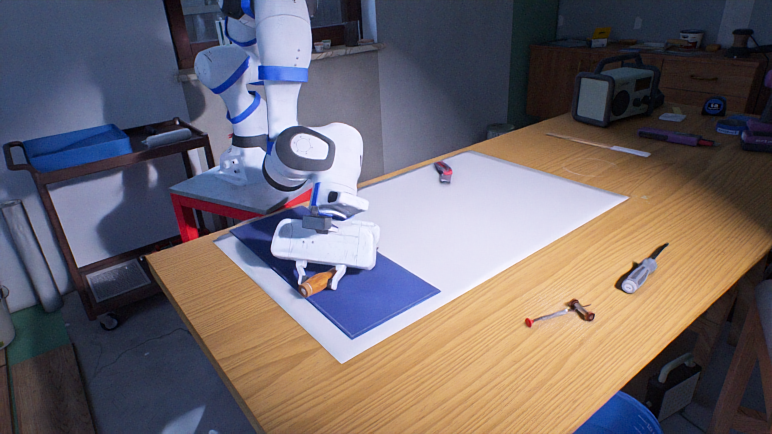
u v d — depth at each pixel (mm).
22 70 1979
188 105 2417
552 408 650
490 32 3528
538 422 631
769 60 2733
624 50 3242
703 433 1464
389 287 916
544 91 3774
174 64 2317
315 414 664
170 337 2015
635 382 1656
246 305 898
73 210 2257
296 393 700
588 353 737
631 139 1593
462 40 3387
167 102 2353
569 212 1153
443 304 864
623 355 729
